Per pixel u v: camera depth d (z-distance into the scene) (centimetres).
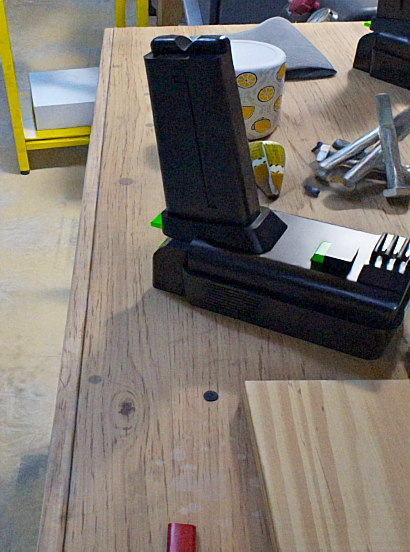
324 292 39.1
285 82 73.9
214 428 37.2
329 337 40.8
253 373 40.3
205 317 44.4
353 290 38.5
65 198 202.8
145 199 56.2
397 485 32.0
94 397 39.4
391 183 53.6
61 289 168.9
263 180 55.5
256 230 41.3
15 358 150.3
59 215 195.7
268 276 40.5
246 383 37.5
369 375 39.7
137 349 42.3
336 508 31.2
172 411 38.3
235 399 38.7
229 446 36.2
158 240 51.5
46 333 156.2
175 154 40.7
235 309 43.4
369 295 38.1
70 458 36.2
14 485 124.3
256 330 43.2
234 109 37.8
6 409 138.9
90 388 39.9
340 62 77.7
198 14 175.5
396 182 53.4
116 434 37.2
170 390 39.5
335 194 55.5
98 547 32.0
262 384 37.4
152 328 43.8
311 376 39.9
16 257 180.3
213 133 38.4
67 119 209.1
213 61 35.6
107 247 51.1
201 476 34.8
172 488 34.3
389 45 70.5
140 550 31.8
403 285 37.8
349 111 67.5
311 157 60.5
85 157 222.7
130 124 67.5
